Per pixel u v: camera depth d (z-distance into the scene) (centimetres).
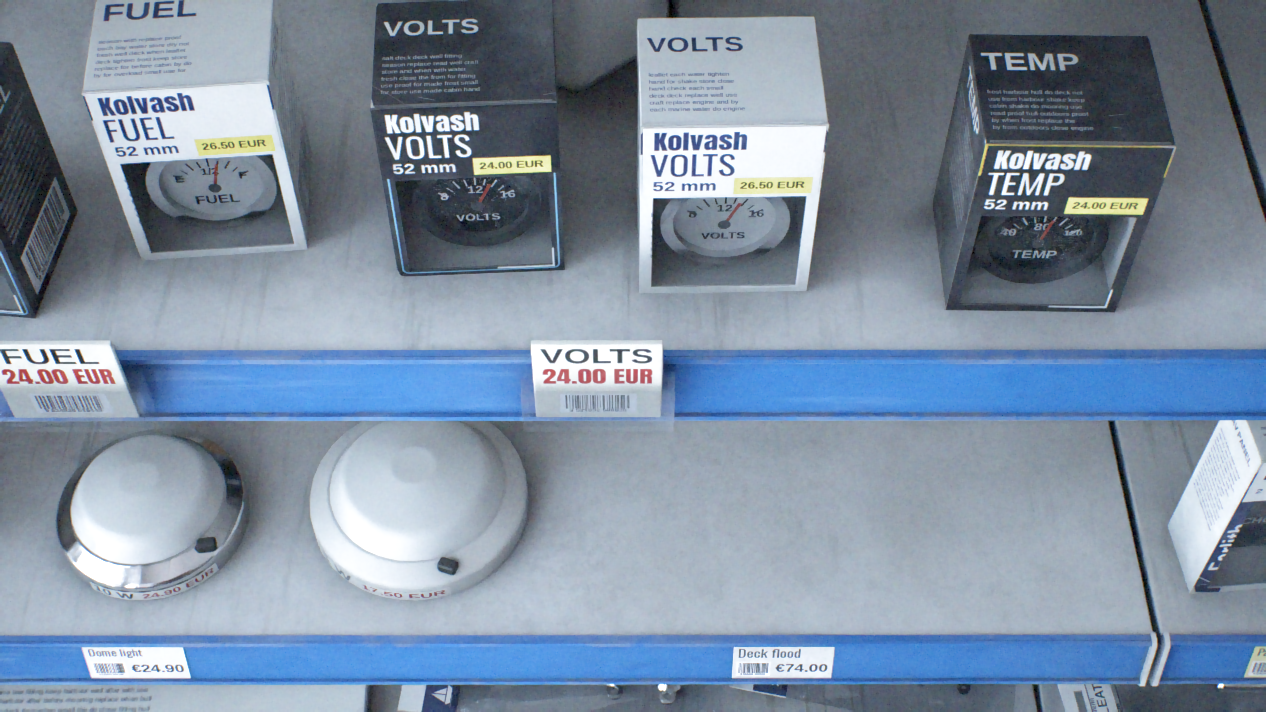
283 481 110.2
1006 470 110.7
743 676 105.1
